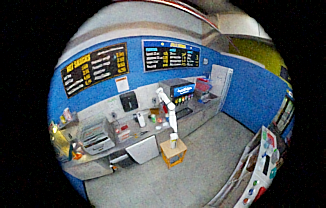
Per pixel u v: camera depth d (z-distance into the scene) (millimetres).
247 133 2166
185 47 1435
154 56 1224
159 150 1782
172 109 1107
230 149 1817
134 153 1264
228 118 2925
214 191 995
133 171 1441
